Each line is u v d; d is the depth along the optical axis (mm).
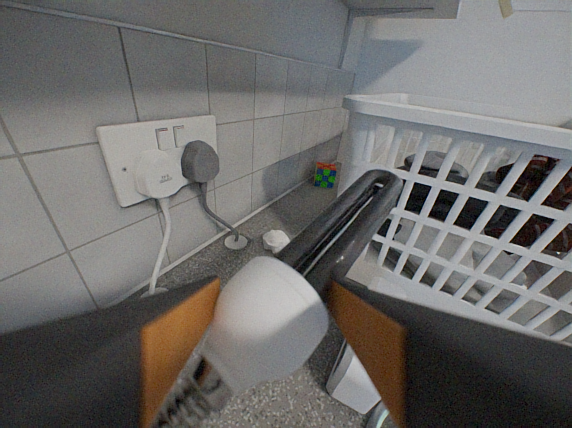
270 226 478
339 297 82
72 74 187
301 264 111
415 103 656
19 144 175
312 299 78
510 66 569
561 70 528
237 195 438
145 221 292
